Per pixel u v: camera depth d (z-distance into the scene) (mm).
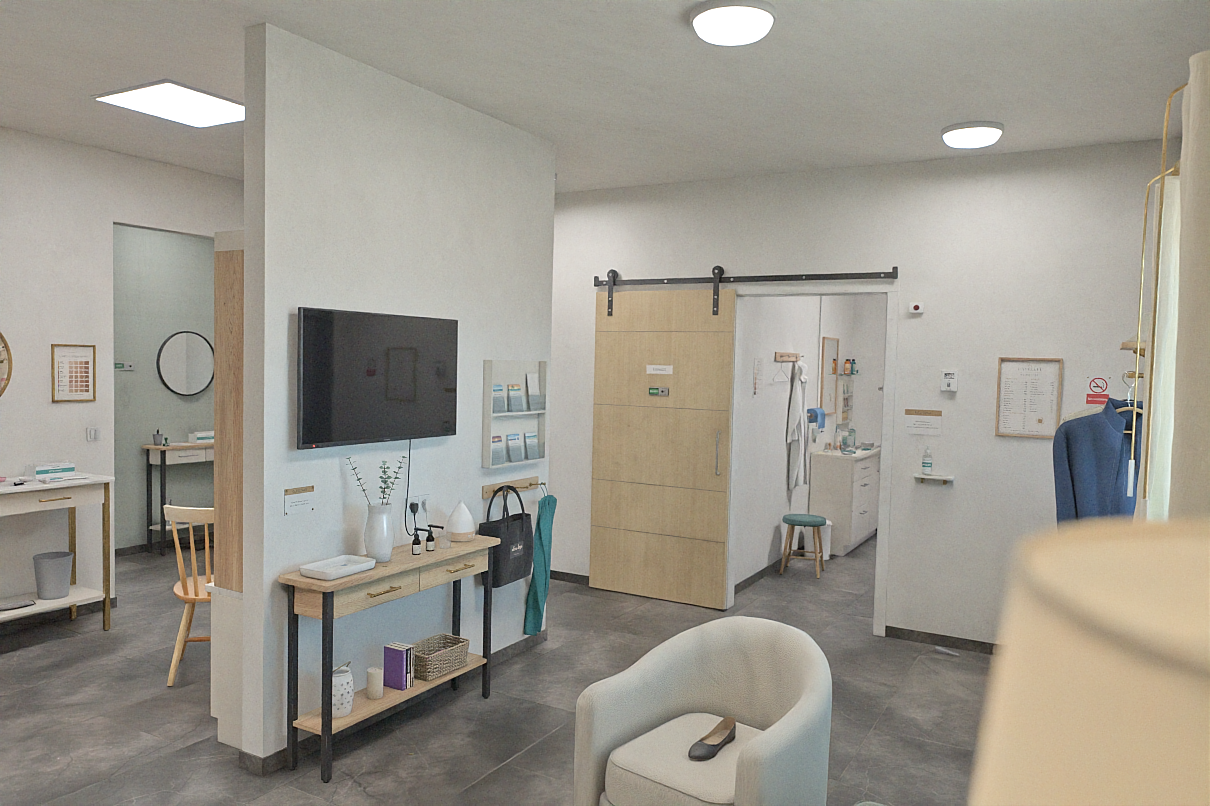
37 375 5125
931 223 5173
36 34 3457
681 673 3042
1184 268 1759
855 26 3177
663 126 4580
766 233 5678
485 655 4228
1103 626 223
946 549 5191
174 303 7289
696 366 5888
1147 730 207
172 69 3846
